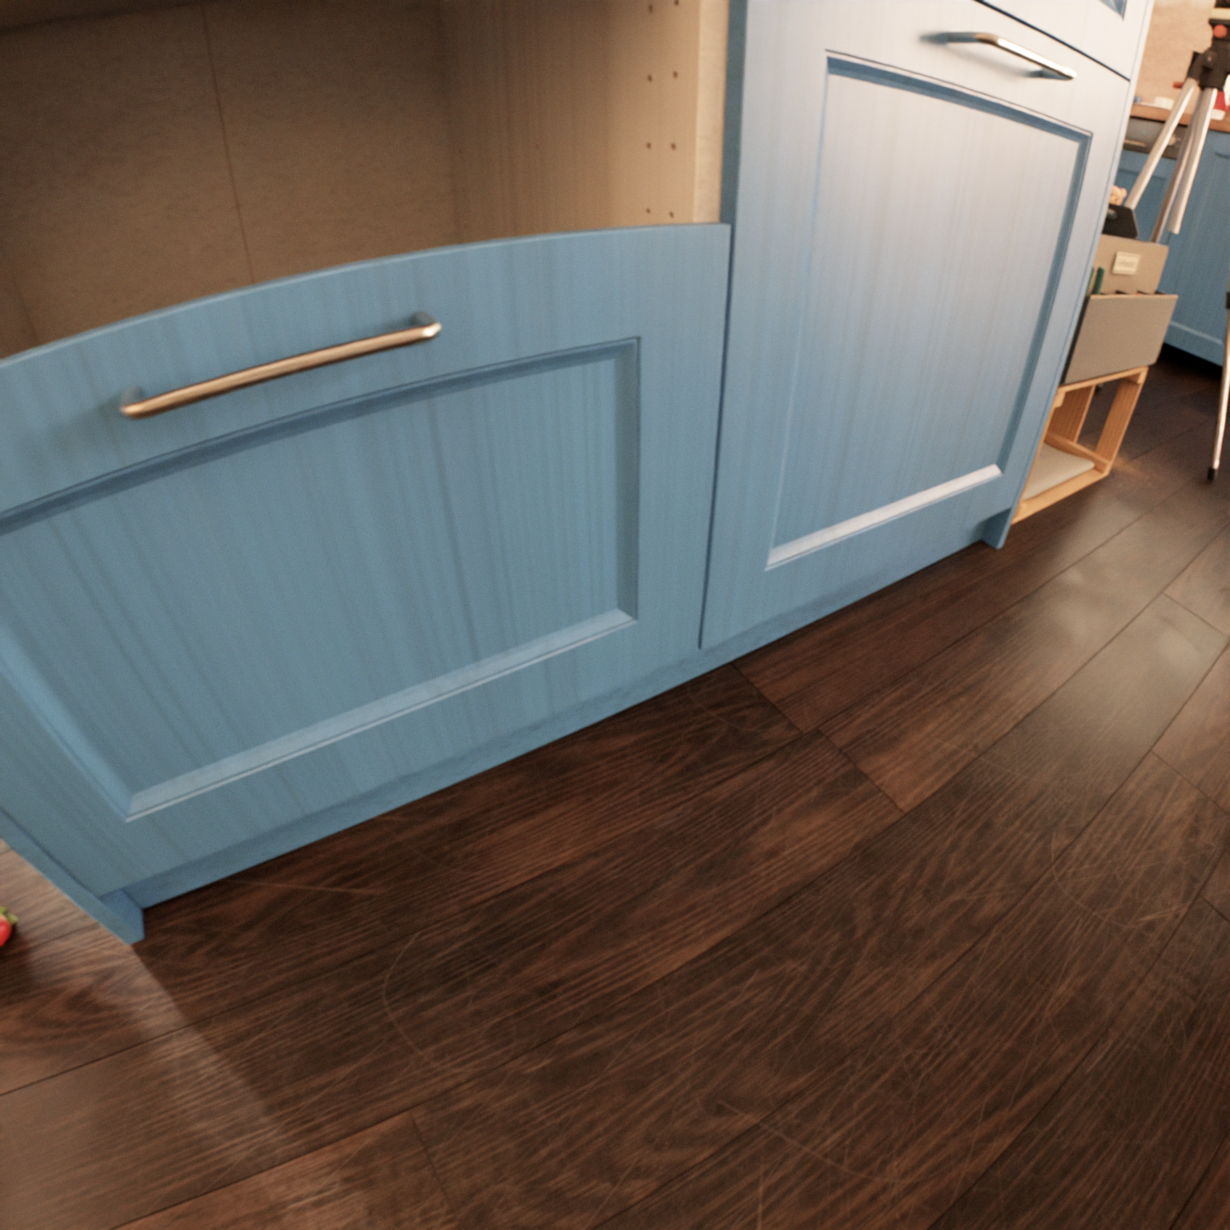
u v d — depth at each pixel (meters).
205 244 0.640
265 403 0.315
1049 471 1.104
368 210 0.724
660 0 0.339
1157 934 0.466
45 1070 0.363
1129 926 0.477
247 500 0.346
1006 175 0.514
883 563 0.762
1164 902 0.489
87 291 0.589
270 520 0.361
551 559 0.499
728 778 0.632
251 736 0.435
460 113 0.665
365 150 0.677
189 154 0.571
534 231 0.612
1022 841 0.559
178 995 0.434
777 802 0.609
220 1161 0.340
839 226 0.456
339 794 0.502
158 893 0.488
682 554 0.561
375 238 0.750
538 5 0.450
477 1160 0.365
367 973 0.470
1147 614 0.827
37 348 0.240
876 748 0.657
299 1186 0.337
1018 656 0.762
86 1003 0.413
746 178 0.384
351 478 0.376
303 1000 0.446
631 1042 0.437
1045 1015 0.427
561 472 0.459
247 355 0.295
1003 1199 0.326
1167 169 1.684
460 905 0.524
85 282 0.583
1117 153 0.570
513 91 0.543
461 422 0.396
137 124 0.521
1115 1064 0.386
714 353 0.457
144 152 0.543
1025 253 0.596
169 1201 0.312
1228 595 0.866
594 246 0.363
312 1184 0.339
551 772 0.637
